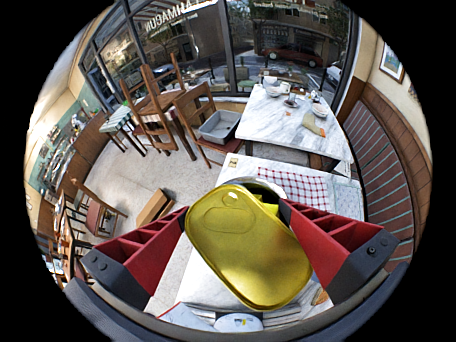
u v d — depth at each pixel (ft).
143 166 5.310
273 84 2.733
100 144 7.014
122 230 3.639
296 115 2.133
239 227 0.263
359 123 2.123
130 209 4.141
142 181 4.829
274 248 0.224
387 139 1.074
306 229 0.166
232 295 0.842
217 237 0.253
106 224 3.789
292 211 0.228
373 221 1.255
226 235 0.255
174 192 4.351
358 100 1.977
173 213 0.270
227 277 0.197
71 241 1.038
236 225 0.266
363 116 1.886
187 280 0.960
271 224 0.258
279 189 0.979
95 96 4.895
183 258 3.087
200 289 0.898
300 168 1.512
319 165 3.055
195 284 0.933
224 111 3.491
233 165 1.661
